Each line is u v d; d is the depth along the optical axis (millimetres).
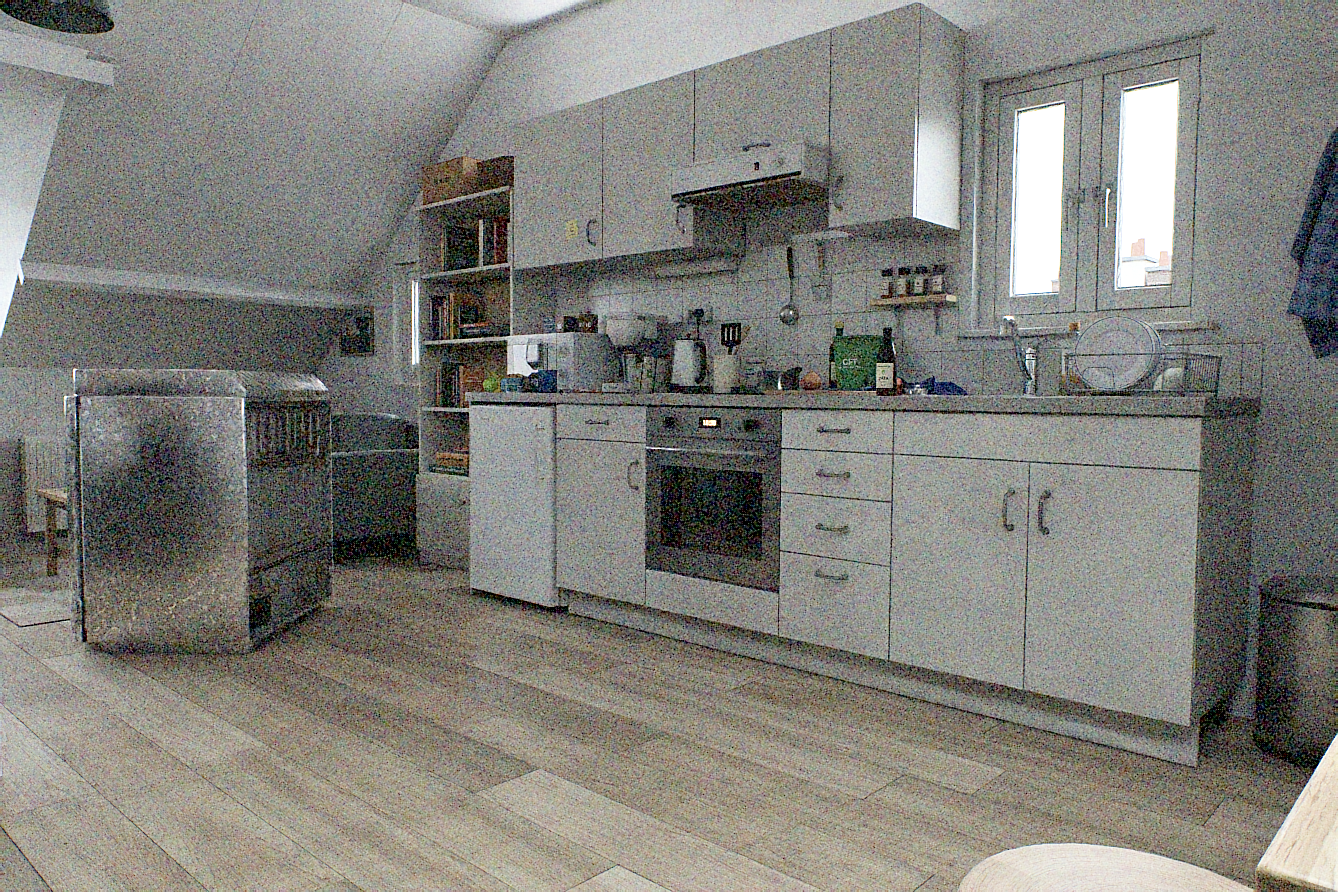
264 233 5101
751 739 2466
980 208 3187
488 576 4070
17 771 2227
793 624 3006
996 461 2533
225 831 1932
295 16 4167
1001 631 2540
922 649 2701
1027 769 2282
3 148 4684
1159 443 2257
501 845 1881
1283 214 2559
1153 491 2270
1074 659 2411
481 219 4981
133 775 2208
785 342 3683
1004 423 2514
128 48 3940
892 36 2972
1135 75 2855
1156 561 2271
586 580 3670
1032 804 2087
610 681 2952
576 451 3683
